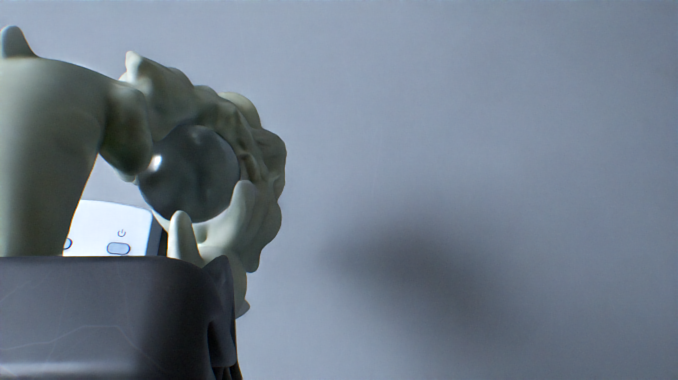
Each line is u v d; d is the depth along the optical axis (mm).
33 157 95
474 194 295
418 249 282
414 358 264
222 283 127
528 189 299
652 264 291
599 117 318
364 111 305
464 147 303
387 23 325
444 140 304
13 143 94
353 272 275
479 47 326
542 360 269
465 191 295
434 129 305
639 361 274
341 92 307
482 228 289
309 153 294
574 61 329
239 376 132
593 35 337
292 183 287
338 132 299
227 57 308
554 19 338
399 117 306
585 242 292
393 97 310
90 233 247
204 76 303
